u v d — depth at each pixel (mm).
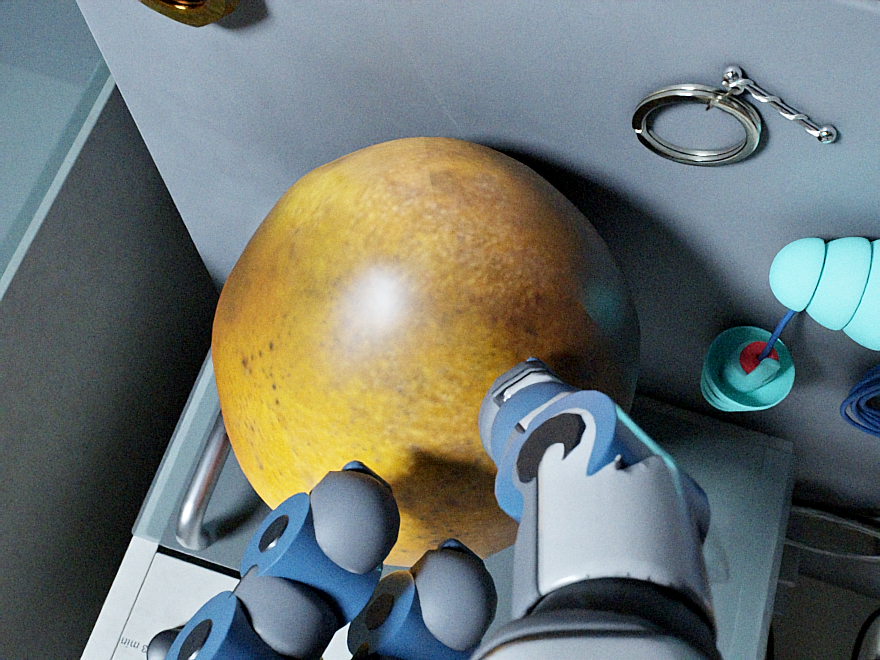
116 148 377
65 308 377
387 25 207
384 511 169
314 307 197
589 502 125
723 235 247
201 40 237
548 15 187
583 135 224
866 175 204
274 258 211
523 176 205
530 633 98
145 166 411
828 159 203
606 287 205
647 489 128
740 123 200
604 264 207
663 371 360
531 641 97
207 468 325
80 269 379
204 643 158
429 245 186
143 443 533
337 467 207
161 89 270
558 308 193
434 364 189
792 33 171
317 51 225
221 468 329
